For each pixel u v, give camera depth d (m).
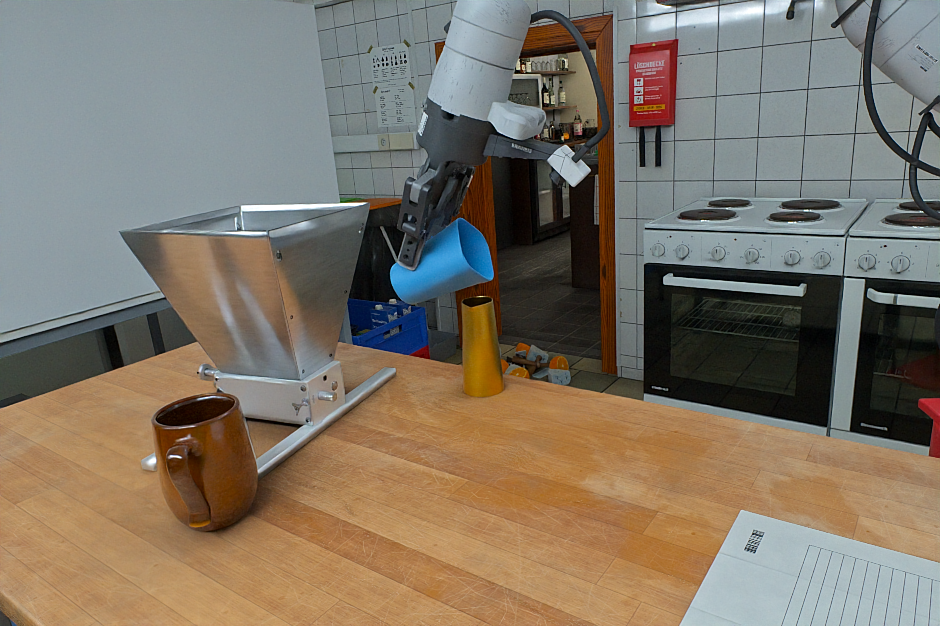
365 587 0.561
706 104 2.569
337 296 0.858
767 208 2.326
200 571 0.598
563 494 0.675
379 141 3.632
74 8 1.306
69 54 1.308
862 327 1.903
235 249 0.726
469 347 0.909
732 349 2.534
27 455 0.850
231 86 1.613
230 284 0.765
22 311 1.287
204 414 0.692
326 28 3.708
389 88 3.566
